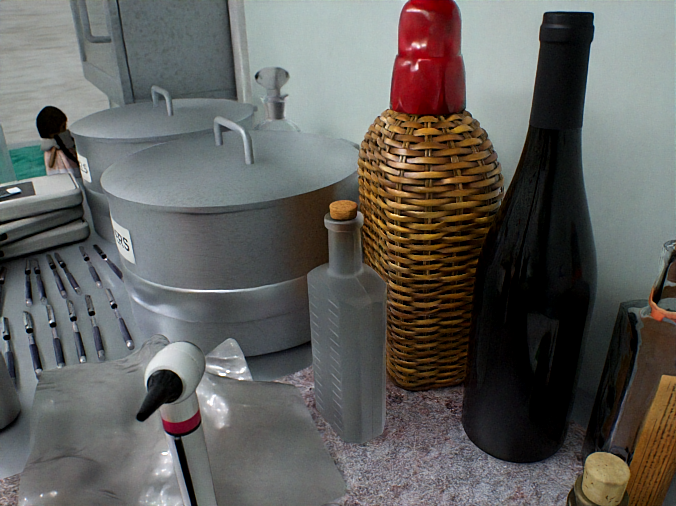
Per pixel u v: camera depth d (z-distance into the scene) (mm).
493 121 493
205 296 480
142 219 467
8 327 562
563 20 281
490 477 376
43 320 584
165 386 232
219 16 958
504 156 492
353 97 689
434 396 455
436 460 392
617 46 372
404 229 382
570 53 287
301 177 485
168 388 232
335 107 734
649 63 355
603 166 406
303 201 471
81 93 2351
